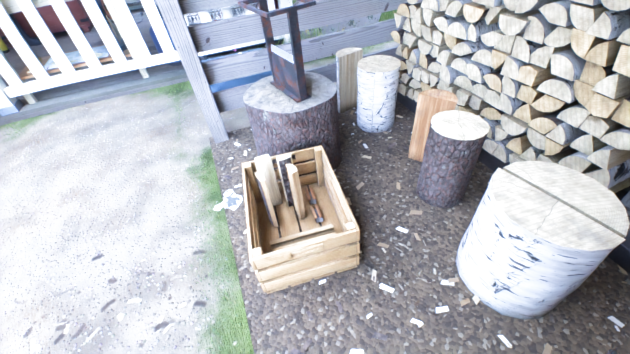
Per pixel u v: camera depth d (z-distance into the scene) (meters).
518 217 0.609
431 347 0.732
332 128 1.119
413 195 1.104
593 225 0.580
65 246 1.059
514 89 0.969
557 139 0.884
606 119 0.772
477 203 1.053
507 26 0.912
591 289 0.803
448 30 1.125
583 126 0.821
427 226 0.997
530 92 0.927
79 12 3.125
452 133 0.870
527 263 0.631
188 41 1.151
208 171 1.307
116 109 1.820
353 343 0.751
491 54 1.011
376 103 1.320
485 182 1.124
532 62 0.891
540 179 0.681
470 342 0.733
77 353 0.786
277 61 1.064
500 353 0.712
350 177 1.205
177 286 0.907
